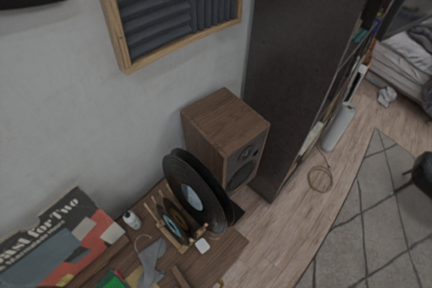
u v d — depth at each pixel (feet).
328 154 6.153
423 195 5.344
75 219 1.662
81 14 1.139
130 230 2.363
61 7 1.033
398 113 7.681
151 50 1.669
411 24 2.276
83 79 1.416
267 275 4.152
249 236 4.670
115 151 2.118
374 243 4.506
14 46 0.969
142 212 2.515
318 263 4.278
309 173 5.673
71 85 1.357
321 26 1.972
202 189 1.857
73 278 1.886
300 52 2.354
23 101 1.130
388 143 6.565
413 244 4.457
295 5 2.022
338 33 1.886
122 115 1.948
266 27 2.463
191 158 1.945
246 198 5.230
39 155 1.397
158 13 1.487
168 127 2.635
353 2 1.594
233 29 2.505
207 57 2.457
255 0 2.313
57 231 1.545
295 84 2.687
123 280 1.975
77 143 1.666
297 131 3.149
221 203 1.980
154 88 2.095
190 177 1.909
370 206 5.131
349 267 4.185
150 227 2.413
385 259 4.251
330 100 3.789
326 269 4.186
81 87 1.438
